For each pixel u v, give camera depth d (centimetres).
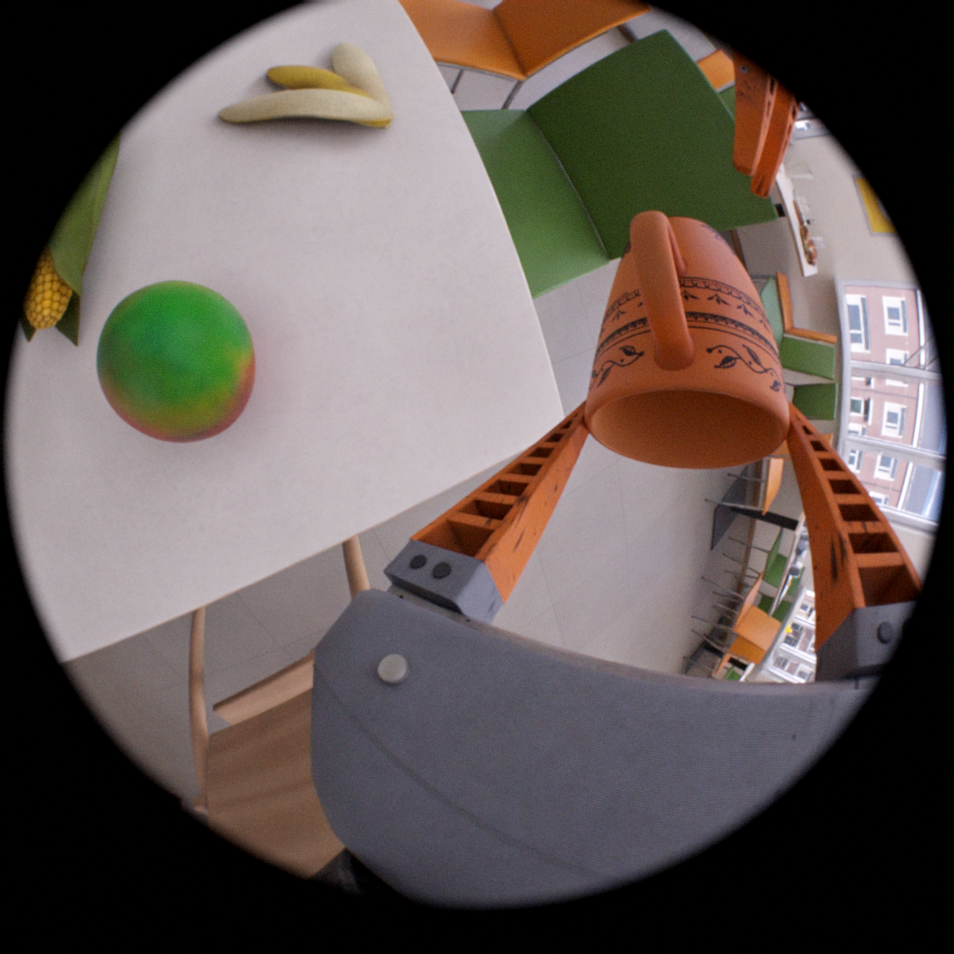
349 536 17.7
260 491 15.0
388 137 14.2
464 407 19.5
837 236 95.7
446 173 16.4
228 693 74.2
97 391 9.5
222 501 14.1
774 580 200.3
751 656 182.2
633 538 152.6
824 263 117.8
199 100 7.2
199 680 30.7
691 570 201.6
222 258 12.0
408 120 14.4
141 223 8.8
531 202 49.2
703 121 25.7
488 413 20.3
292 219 13.3
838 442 156.8
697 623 245.0
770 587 252.4
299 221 13.5
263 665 80.8
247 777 16.3
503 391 20.5
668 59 19.7
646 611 178.7
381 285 16.2
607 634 161.6
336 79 10.4
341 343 15.9
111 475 10.5
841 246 96.8
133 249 9.0
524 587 123.7
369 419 17.2
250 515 14.9
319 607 88.5
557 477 10.4
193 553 13.4
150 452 11.7
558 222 52.3
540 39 33.1
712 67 52.2
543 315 108.0
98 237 7.2
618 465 136.8
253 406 14.3
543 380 21.8
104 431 10.0
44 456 7.3
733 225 35.3
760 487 246.5
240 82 8.2
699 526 192.4
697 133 28.2
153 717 55.1
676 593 196.8
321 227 14.1
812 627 198.0
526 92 88.4
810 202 101.0
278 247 13.3
